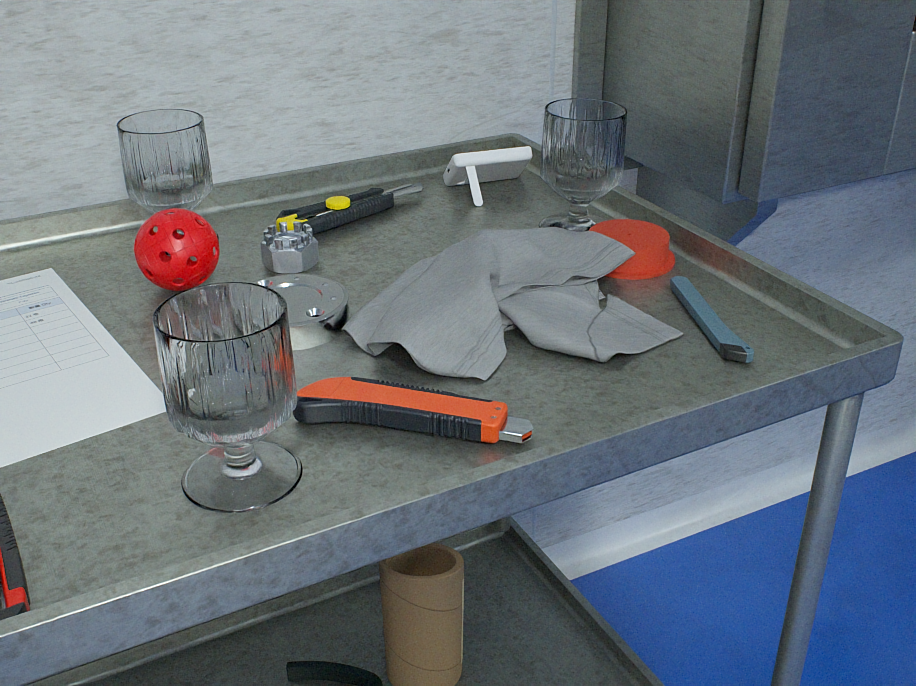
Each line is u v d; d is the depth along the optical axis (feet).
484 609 4.422
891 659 4.767
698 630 4.937
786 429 5.732
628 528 5.470
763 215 3.840
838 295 5.425
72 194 3.372
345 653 4.204
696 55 3.555
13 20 3.069
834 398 2.451
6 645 1.655
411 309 2.623
